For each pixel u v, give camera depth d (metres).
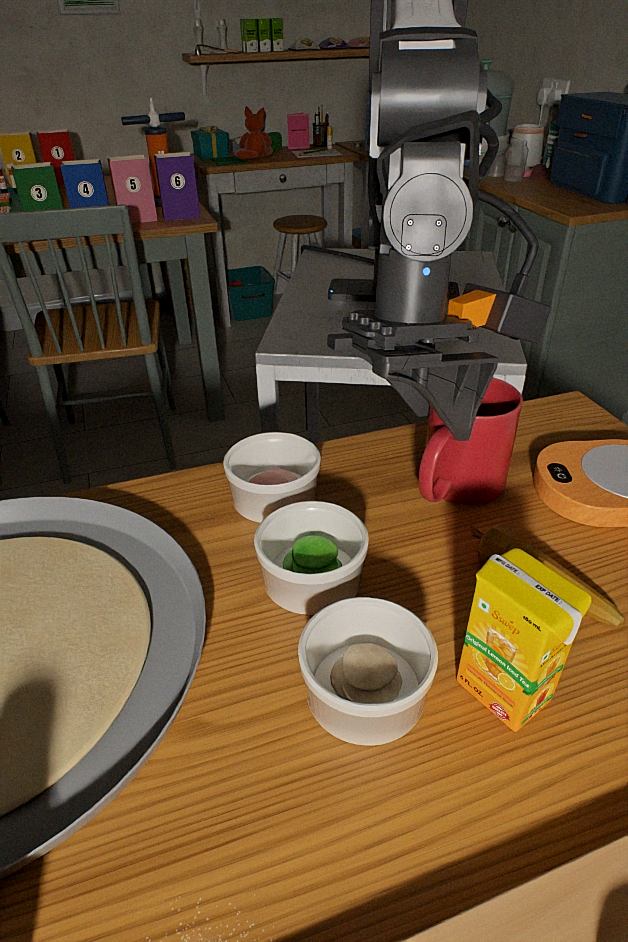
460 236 0.406
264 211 3.326
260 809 0.374
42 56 2.678
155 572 0.530
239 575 0.530
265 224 3.366
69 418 2.470
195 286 2.158
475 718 0.419
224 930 0.325
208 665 0.457
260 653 0.465
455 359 0.488
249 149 2.876
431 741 0.406
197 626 0.475
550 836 0.359
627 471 0.598
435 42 0.458
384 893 0.337
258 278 3.430
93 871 0.348
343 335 0.558
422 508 0.596
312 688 0.390
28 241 1.895
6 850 0.355
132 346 1.978
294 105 3.091
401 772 0.390
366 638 0.459
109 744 0.406
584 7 2.118
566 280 1.869
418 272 0.478
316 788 0.383
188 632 0.478
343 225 3.119
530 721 0.416
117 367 2.876
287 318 0.919
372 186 0.750
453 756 0.398
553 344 1.991
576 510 0.568
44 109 2.782
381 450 0.676
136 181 1.972
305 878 0.344
